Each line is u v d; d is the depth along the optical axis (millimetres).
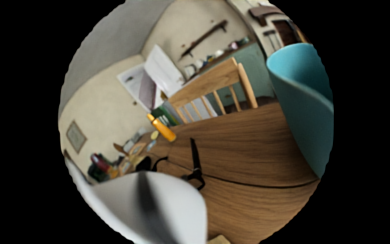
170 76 2001
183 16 1028
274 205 53
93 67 913
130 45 1368
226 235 52
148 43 1656
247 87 244
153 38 1525
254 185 92
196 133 278
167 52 1706
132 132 1658
